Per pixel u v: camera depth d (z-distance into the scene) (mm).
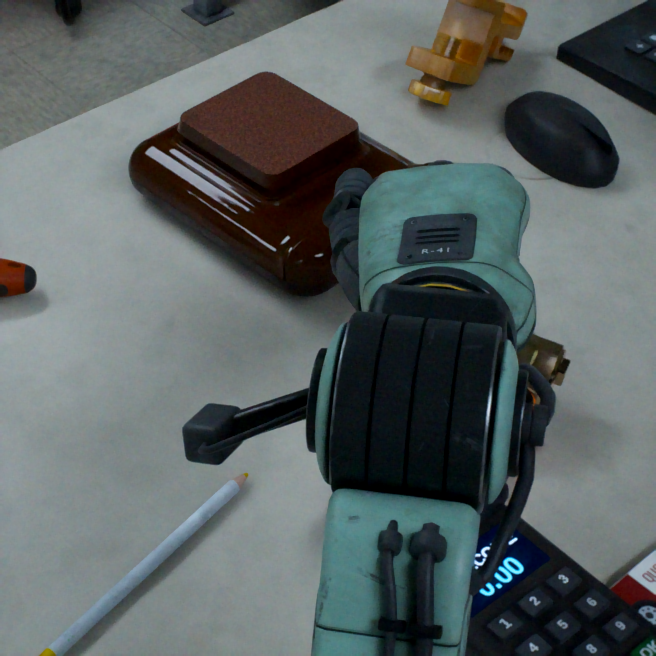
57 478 883
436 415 539
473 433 537
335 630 543
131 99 1167
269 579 833
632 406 936
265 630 808
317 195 1014
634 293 1014
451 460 541
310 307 997
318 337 976
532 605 774
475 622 770
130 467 891
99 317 985
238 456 899
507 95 1182
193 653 796
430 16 1265
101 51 3078
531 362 897
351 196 795
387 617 535
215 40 3117
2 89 2971
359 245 725
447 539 540
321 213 1000
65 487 878
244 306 996
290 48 1225
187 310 992
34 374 945
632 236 1058
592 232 1060
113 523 859
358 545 544
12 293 986
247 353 963
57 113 2916
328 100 1172
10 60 3047
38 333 973
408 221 710
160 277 1015
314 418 563
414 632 529
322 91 1181
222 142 1017
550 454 905
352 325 561
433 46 1178
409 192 731
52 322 981
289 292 990
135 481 883
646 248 1048
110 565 837
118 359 957
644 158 1125
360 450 547
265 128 1029
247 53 1218
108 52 3076
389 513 548
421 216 711
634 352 972
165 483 882
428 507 548
